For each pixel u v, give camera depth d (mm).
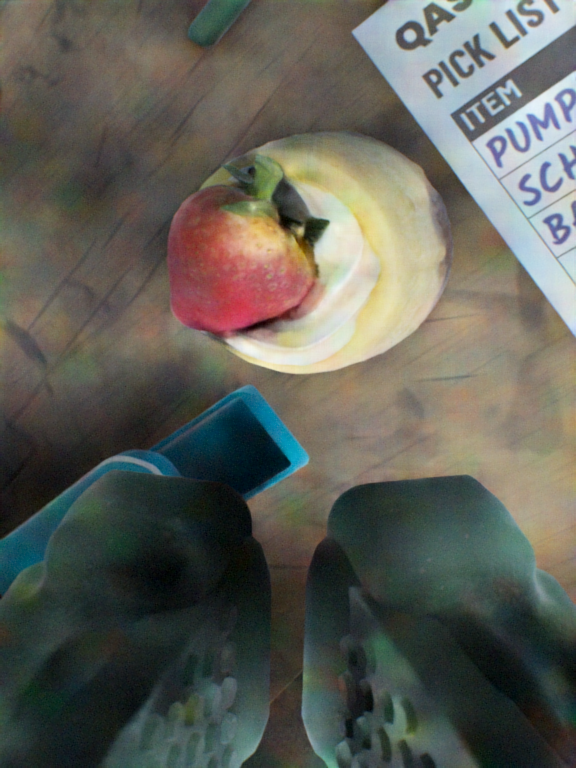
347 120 316
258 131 332
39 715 71
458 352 321
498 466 326
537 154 285
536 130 283
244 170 291
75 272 388
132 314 381
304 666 97
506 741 69
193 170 349
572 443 312
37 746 68
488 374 318
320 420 354
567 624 86
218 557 88
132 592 85
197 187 350
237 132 336
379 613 85
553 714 72
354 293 282
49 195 383
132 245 371
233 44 327
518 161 288
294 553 378
